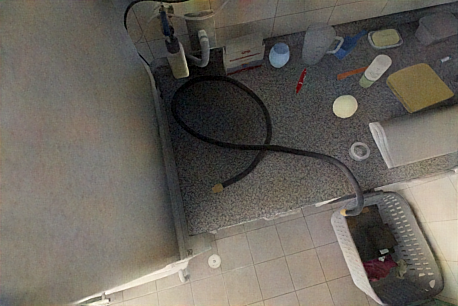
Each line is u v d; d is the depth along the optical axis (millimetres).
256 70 765
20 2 208
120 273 267
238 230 1466
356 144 664
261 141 682
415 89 723
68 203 207
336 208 1513
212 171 652
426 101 710
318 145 679
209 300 1339
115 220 286
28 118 184
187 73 710
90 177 253
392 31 782
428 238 1254
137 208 366
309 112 714
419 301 1125
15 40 190
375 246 1336
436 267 1178
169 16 579
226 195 630
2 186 148
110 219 274
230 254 1420
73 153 232
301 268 1396
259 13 681
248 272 1388
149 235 391
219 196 629
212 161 662
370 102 727
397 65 774
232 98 730
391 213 1392
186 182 641
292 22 741
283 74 760
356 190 619
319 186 639
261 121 704
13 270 142
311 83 749
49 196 186
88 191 243
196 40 690
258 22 709
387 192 1296
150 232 399
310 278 1378
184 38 696
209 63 774
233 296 1346
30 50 206
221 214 614
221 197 628
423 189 1212
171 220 566
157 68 743
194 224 605
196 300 1339
